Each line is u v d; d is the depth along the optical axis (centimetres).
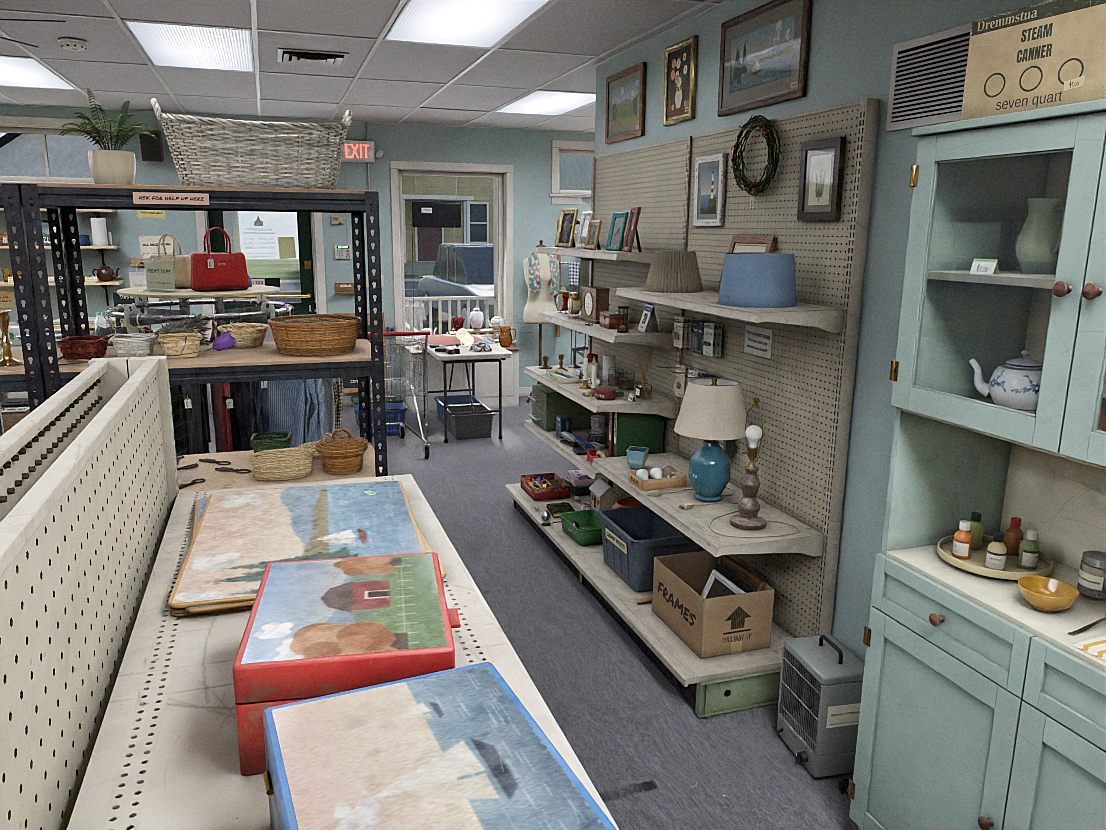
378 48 452.7
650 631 336.3
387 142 777.2
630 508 399.7
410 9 369.6
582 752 279.9
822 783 265.4
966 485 225.2
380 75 533.0
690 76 383.2
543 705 73.1
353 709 56.3
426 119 747.2
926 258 199.6
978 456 224.3
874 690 226.1
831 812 252.2
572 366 501.4
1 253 700.1
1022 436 176.3
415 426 736.9
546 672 330.2
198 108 692.1
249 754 63.0
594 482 478.1
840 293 286.8
